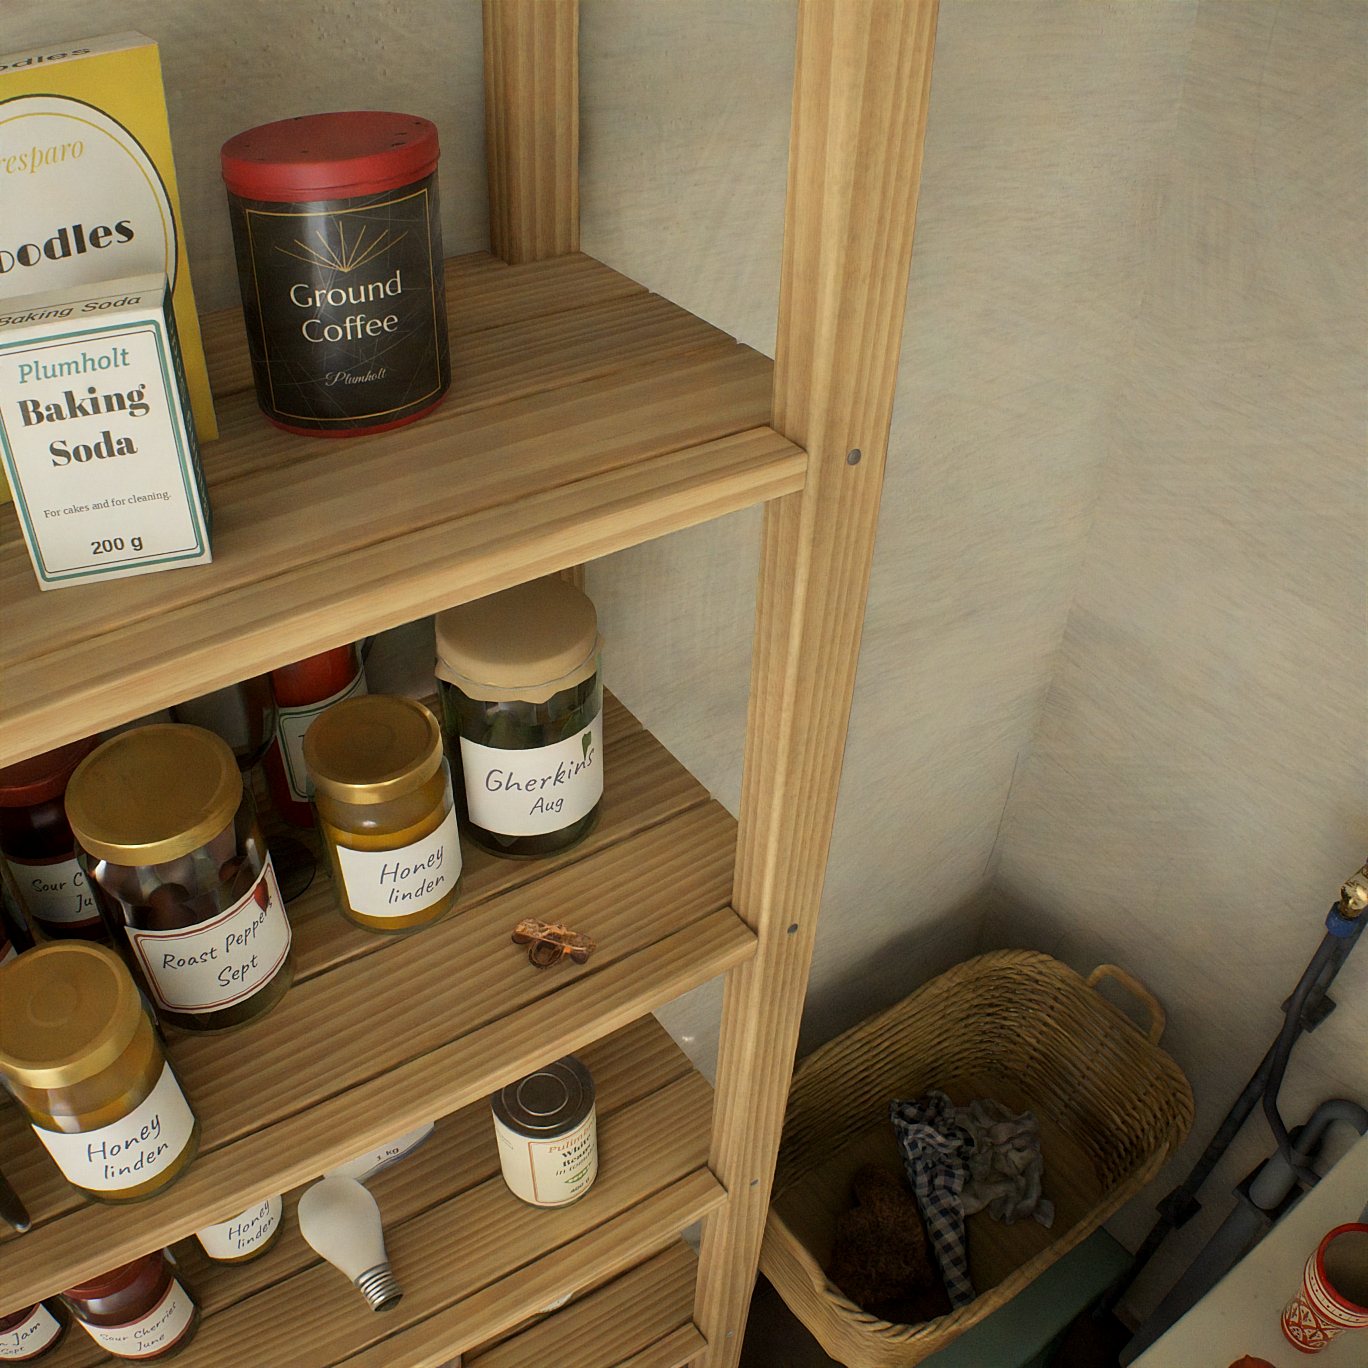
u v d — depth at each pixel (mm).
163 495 409
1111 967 1387
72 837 619
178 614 406
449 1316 795
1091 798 1434
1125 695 1336
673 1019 1340
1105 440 1230
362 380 493
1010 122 915
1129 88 971
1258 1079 1264
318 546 441
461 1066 619
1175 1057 1437
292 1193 864
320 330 476
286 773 712
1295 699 1138
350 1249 791
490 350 583
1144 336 1154
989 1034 1524
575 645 662
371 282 470
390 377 498
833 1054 1348
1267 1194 1270
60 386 374
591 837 755
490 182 674
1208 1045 1381
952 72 854
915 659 1234
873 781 1312
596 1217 864
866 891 1439
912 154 452
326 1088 603
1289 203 967
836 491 530
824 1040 1604
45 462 387
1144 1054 1360
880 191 453
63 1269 508
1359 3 839
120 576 421
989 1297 1106
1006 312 1033
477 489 476
